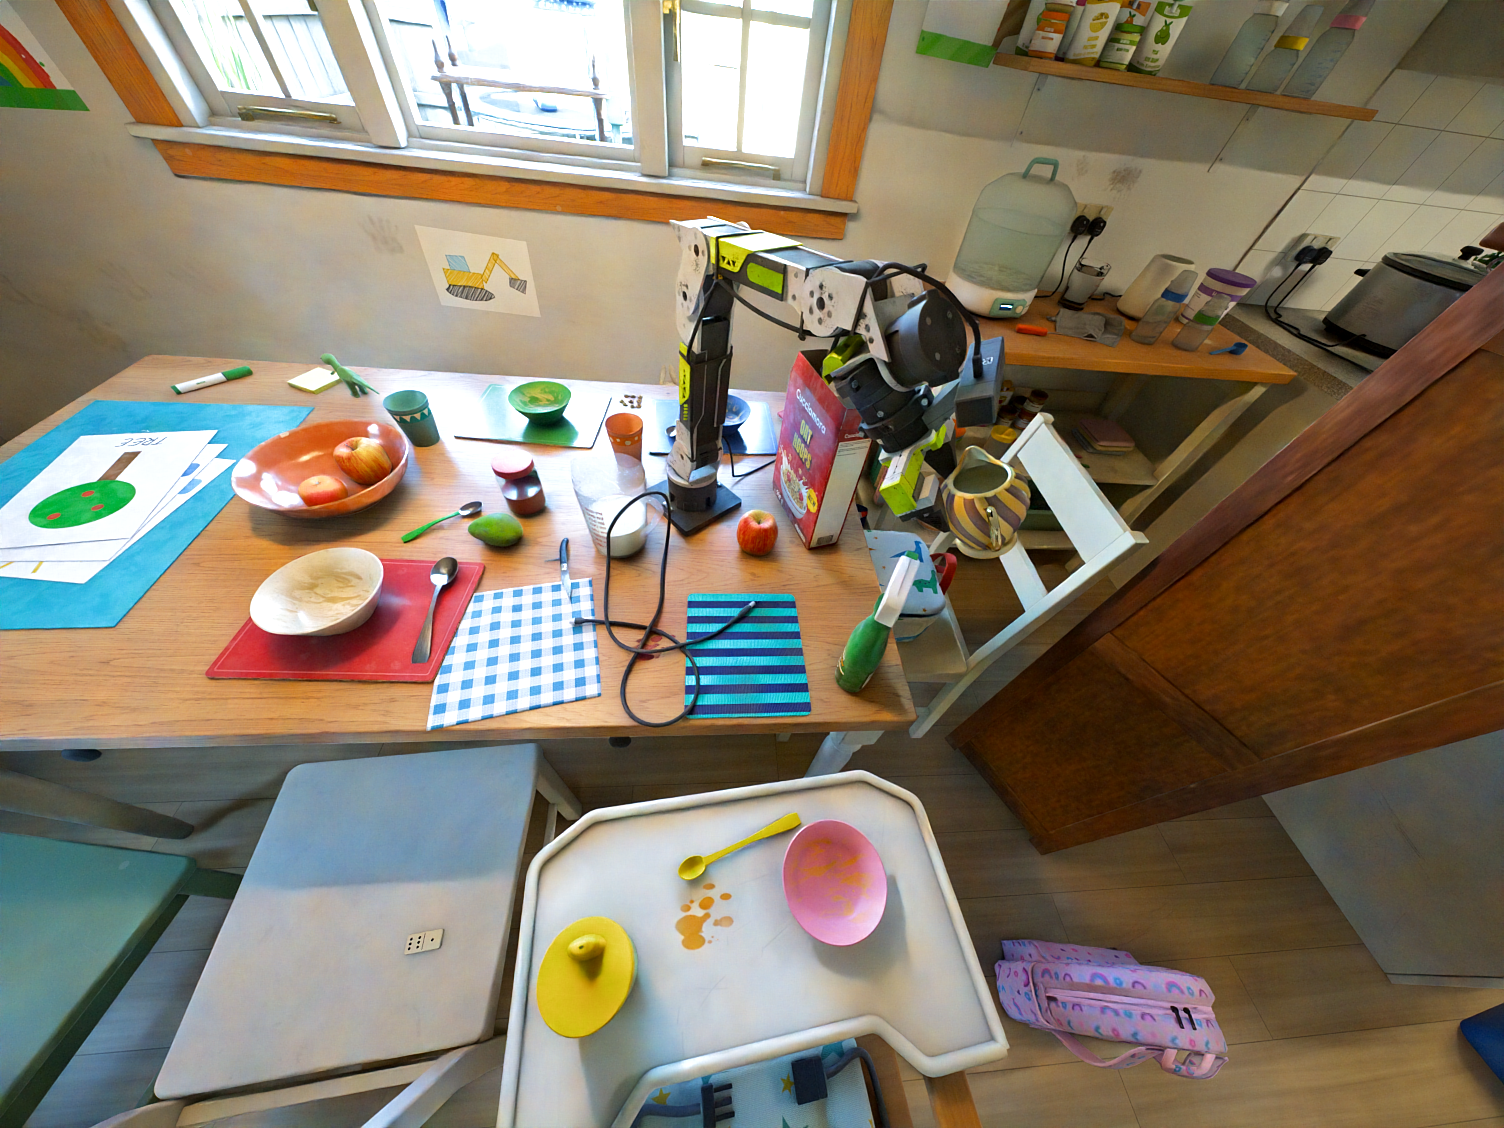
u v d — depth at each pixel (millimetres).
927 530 1812
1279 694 708
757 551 826
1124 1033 799
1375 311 1361
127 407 937
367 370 1107
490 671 659
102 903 687
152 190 1211
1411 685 591
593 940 383
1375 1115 999
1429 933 1095
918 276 388
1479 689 544
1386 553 571
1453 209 1409
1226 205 1374
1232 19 1088
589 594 758
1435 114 1235
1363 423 548
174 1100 582
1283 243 1454
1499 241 431
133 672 612
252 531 775
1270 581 672
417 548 786
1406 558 559
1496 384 472
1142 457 1667
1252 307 1574
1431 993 1148
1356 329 1400
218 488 824
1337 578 614
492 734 623
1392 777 1157
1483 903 1020
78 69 1045
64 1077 861
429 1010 649
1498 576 510
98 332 1463
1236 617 720
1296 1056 1048
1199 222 1404
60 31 1003
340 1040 623
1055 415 1801
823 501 775
